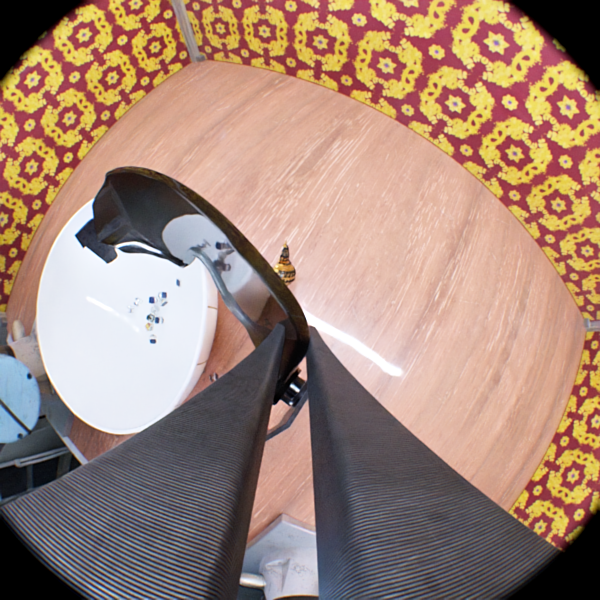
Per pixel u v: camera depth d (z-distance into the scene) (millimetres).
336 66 265
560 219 210
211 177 292
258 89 321
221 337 265
